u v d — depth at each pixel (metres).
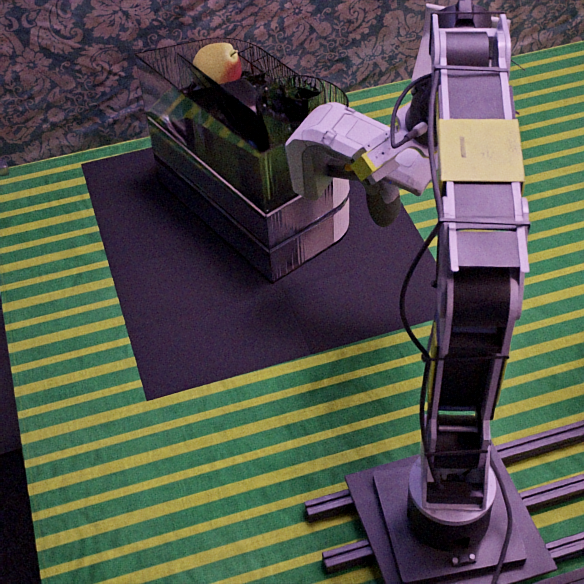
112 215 1.554
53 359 1.370
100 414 1.307
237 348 1.372
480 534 1.113
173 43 1.564
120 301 1.436
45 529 1.199
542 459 1.240
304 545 1.174
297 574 1.150
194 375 1.344
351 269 1.462
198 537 1.185
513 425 1.274
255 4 1.558
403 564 1.109
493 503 1.156
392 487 1.174
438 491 1.068
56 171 1.628
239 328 1.395
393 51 1.705
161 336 1.390
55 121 1.602
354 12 1.624
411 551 1.119
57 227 1.541
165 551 1.175
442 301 0.847
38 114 1.583
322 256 1.481
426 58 1.514
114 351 1.376
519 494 1.180
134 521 1.202
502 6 1.706
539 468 1.231
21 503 2.146
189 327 1.399
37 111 1.578
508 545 1.120
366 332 1.383
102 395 1.327
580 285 1.427
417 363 1.345
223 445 1.269
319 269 1.464
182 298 1.436
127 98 1.611
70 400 1.324
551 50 1.800
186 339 1.385
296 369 1.345
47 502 1.223
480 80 0.927
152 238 1.518
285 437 1.274
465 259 0.798
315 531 1.185
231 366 1.352
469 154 0.865
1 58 1.494
